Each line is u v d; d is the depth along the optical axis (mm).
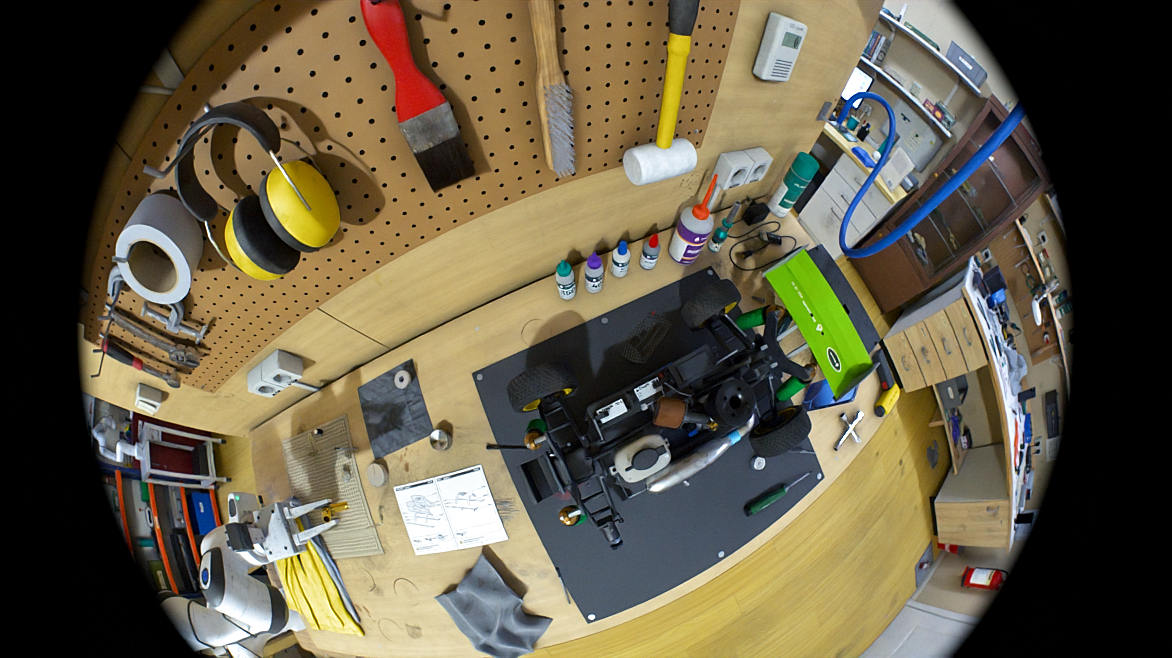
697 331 549
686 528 420
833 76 314
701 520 423
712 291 436
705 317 444
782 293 351
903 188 908
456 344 565
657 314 564
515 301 592
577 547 420
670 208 591
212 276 173
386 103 182
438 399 526
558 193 429
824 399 410
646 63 247
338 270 314
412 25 130
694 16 171
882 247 288
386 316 484
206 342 219
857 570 825
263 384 361
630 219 571
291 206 154
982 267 576
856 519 967
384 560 402
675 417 331
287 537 222
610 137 340
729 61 280
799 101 379
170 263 103
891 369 1257
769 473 440
